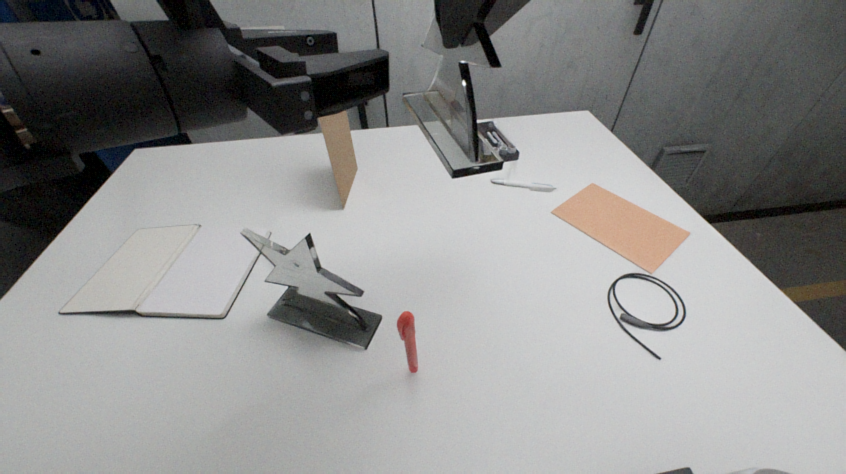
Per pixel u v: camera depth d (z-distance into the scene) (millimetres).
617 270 568
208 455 385
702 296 530
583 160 804
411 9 878
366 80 239
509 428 401
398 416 412
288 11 844
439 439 394
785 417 407
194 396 431
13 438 399
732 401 420
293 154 836
